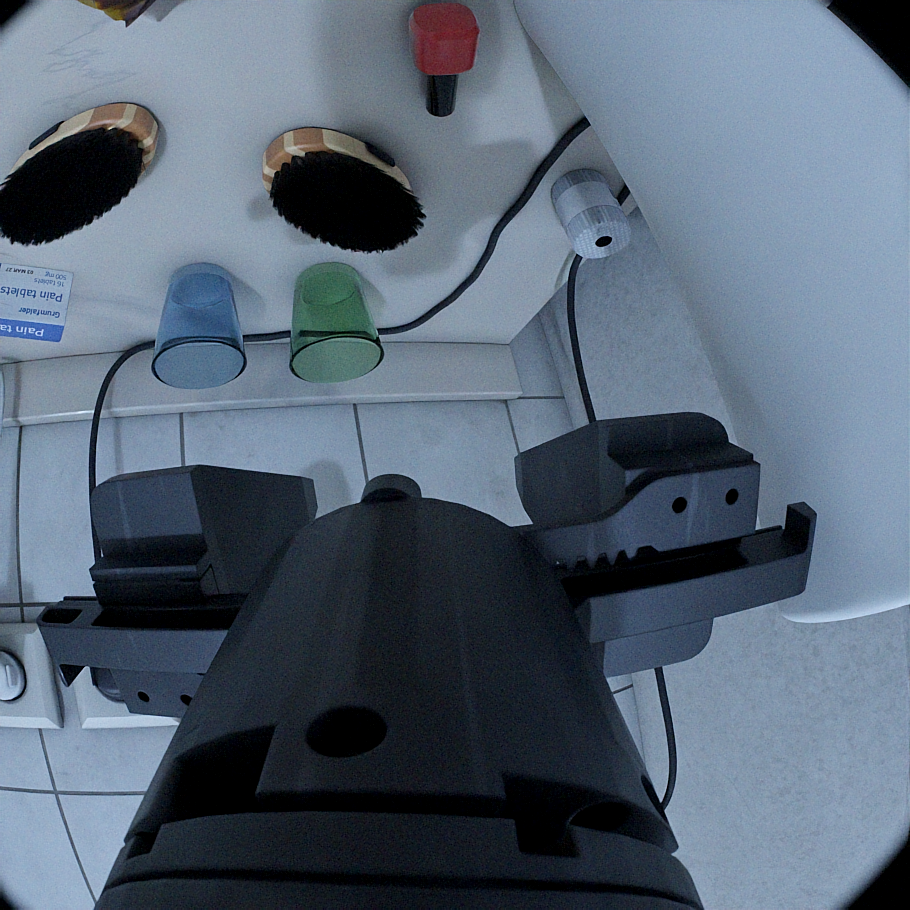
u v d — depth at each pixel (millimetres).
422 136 283
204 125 237
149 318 388
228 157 265
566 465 135
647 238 442
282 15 184
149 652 97
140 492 110
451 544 71
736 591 96
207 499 117
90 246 292
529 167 321
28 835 262
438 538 72
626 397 494
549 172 328
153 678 107
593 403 539
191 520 111
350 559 66
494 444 532
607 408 520
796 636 324
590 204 317
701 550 106
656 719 461
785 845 292
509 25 211
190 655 97
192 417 438
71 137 181
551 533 98
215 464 433
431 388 509
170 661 98
